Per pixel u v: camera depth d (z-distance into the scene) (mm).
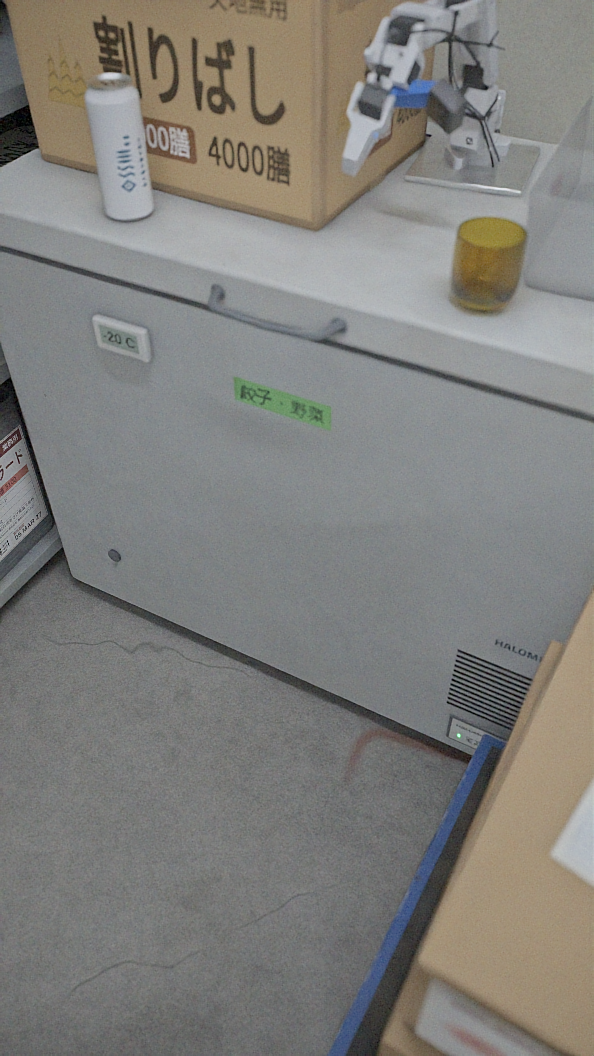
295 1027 1209
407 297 977
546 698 791
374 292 985
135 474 1403
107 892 1345
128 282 1140
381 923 1309
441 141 1285
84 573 1717
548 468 987
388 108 926
